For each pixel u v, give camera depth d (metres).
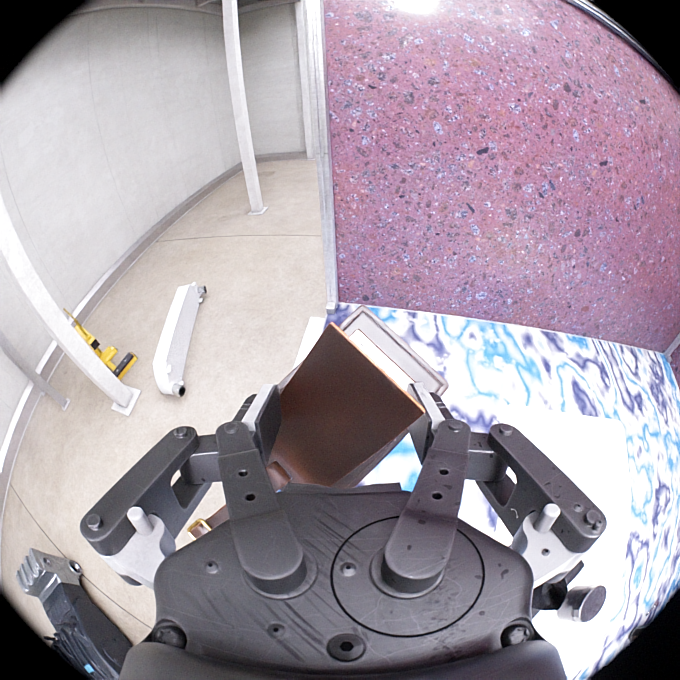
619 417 0.375
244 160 2.310
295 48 2.686
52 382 1.403
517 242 0.416
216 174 3.566
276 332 1.642
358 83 0.278
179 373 1.416
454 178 0.365
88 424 1.212
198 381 1.430
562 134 0.242
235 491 0.057
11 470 0.830
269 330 1.654
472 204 0.390
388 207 0.430
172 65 1.753
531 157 0.295
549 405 0.425
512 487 0.079
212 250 2.328
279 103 3.537
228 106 3.227
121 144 1.722
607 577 0.168
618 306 0.428
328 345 0.115
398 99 0.288
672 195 0.178
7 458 0.823
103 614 0.441
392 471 0.382
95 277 1.931
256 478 0.062
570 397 0.428
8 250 0.456
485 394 0.455
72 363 1.527
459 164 0.345
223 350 1.567
